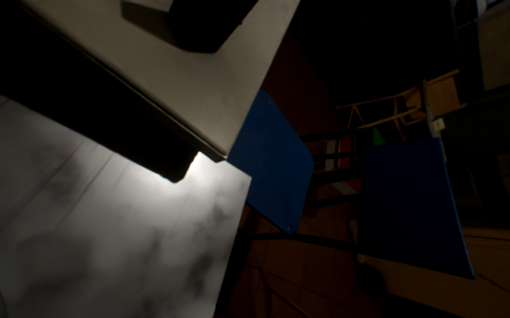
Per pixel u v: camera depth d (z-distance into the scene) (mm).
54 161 131
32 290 117
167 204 170
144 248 153
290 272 1247
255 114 626
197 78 149
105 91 156
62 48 110
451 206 474
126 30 121
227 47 178
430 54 1757
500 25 1544
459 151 2500
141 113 170
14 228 117
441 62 1787
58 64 142
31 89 131
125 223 148
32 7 98
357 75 2037
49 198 126
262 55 214
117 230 144
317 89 2055
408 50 1766
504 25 1541
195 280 175
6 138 121
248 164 563
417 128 1673
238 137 556
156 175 168
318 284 1423
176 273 165
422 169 561
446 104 1772
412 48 1749
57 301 122
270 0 245
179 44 144
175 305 161
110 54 113
